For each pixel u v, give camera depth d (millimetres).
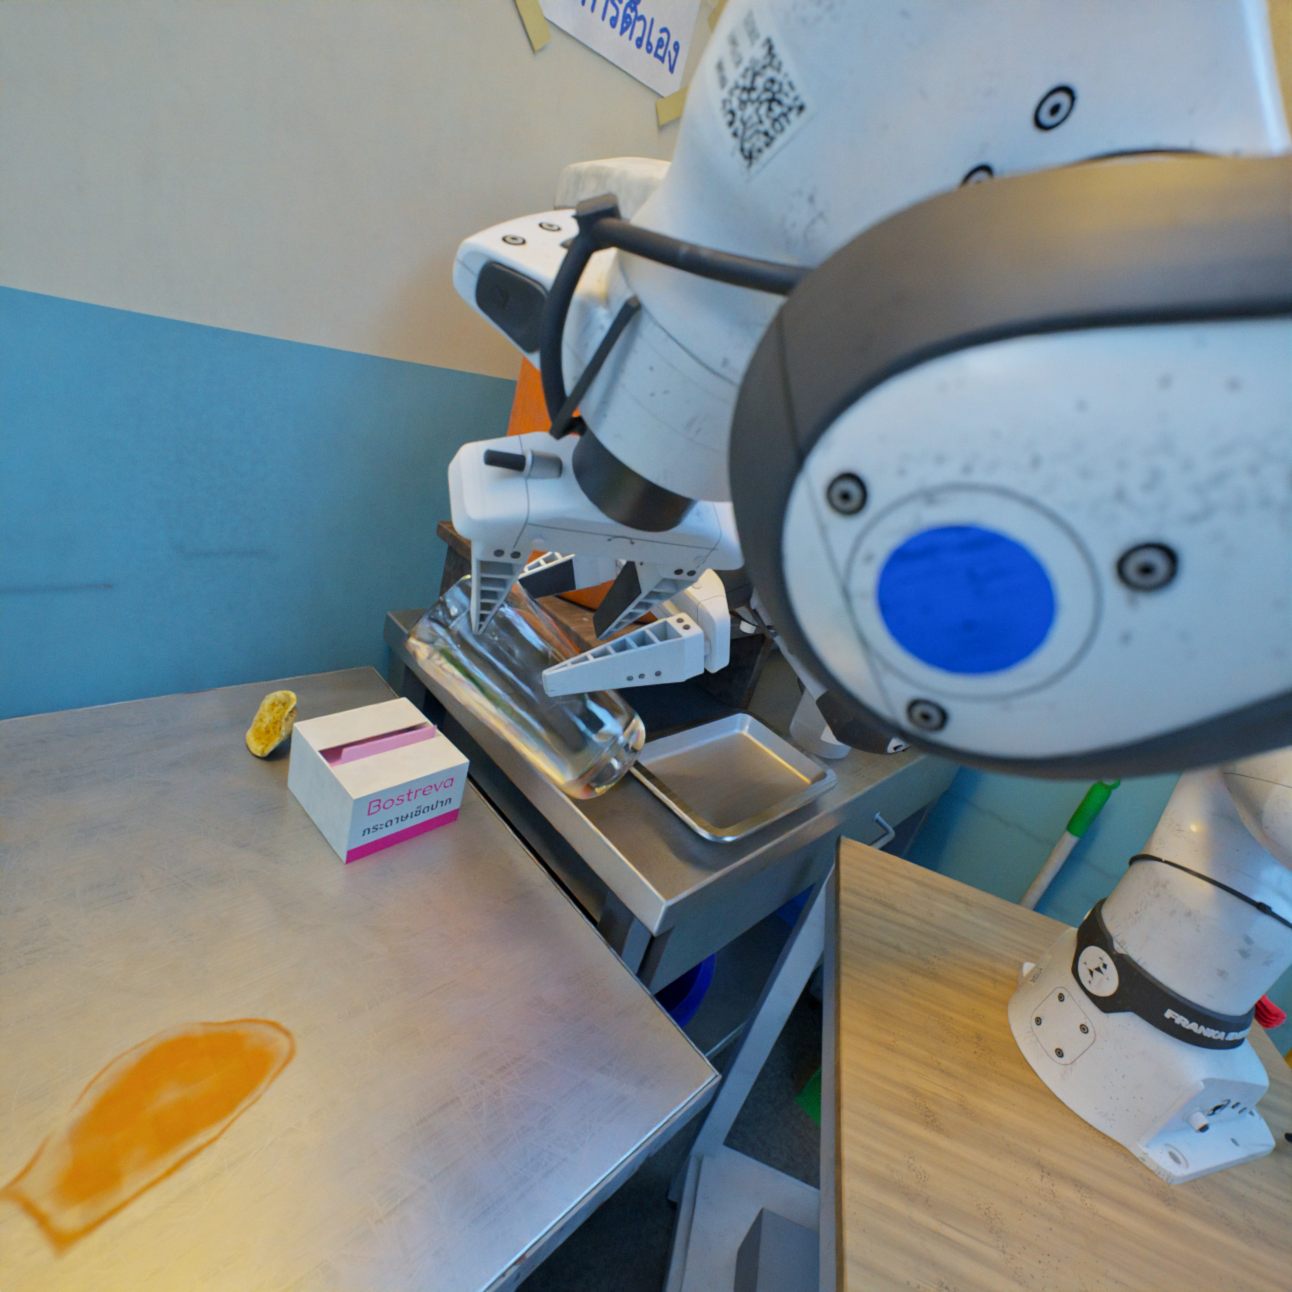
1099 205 80
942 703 105
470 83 661
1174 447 78
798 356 105
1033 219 84
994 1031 636
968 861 1295
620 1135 454
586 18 704
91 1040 419
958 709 104
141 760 619
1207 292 74
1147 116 143
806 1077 1348
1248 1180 579
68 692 670
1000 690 98
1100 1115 575
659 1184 1110
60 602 632
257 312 630
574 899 773
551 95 717
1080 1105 582
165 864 534
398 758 614
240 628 755
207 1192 372
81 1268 338
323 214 630
